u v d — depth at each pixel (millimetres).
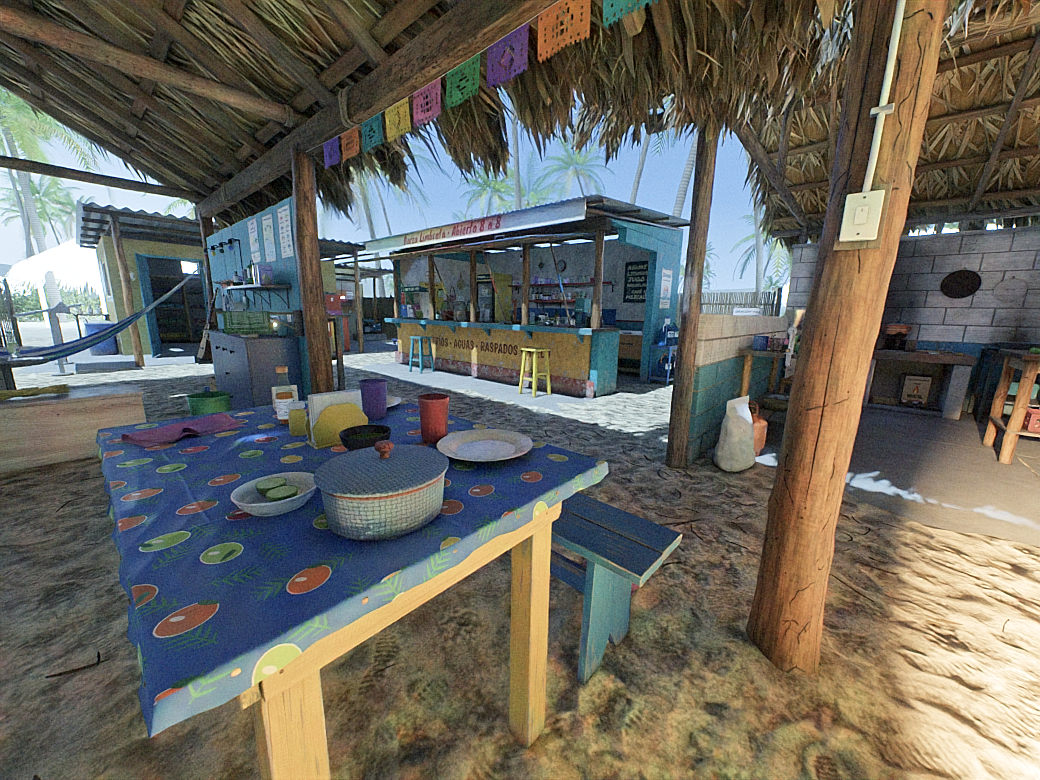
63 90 4180
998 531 2050
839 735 1024
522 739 980
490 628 1346
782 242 6274
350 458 628
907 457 3133
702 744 998
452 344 6799
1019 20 1606
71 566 1609
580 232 4857
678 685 1160
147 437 960
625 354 6800
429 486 585
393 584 489
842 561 1770
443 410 964
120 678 1138
